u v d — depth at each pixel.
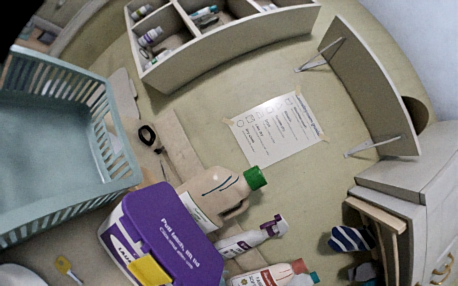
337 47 0.372
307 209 0.565
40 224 0.053
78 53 0.277
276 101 0.505
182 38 0.448
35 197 0.065
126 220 0.135
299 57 0.478
